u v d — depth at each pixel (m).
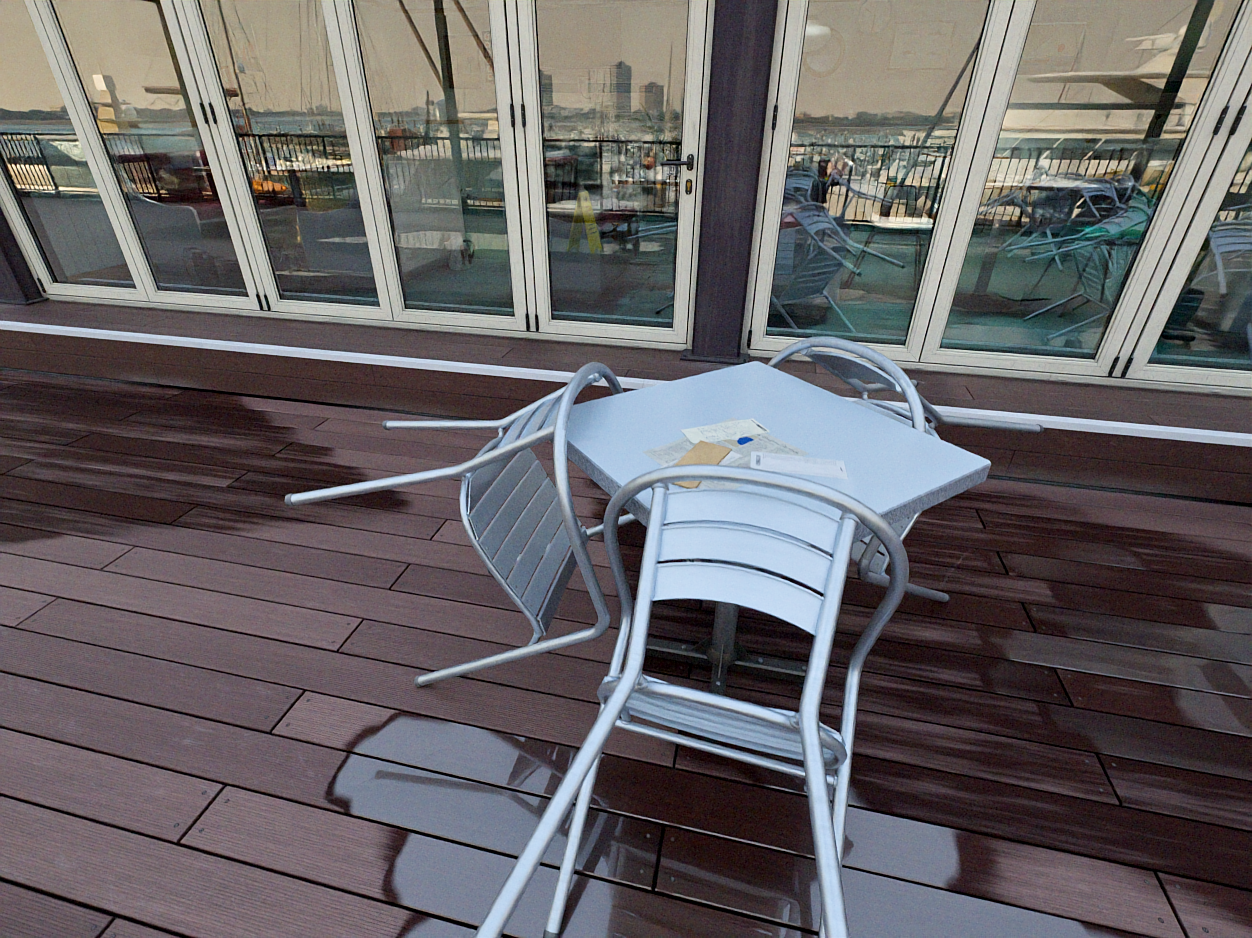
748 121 2.521
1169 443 2.406
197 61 3.004
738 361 2.998
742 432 1.347
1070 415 2.508
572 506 1.213
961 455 1.263
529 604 1.474
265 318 3.627
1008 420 2.497
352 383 3.155
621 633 1.359
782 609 0.891
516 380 2.926
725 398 1.512
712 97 2.508
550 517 1.699
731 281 2.851
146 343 3.329
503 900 0.690
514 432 1.389
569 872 1.166
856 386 1.798
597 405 1.471
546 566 1.597
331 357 3.094
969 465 1.227
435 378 3.023
